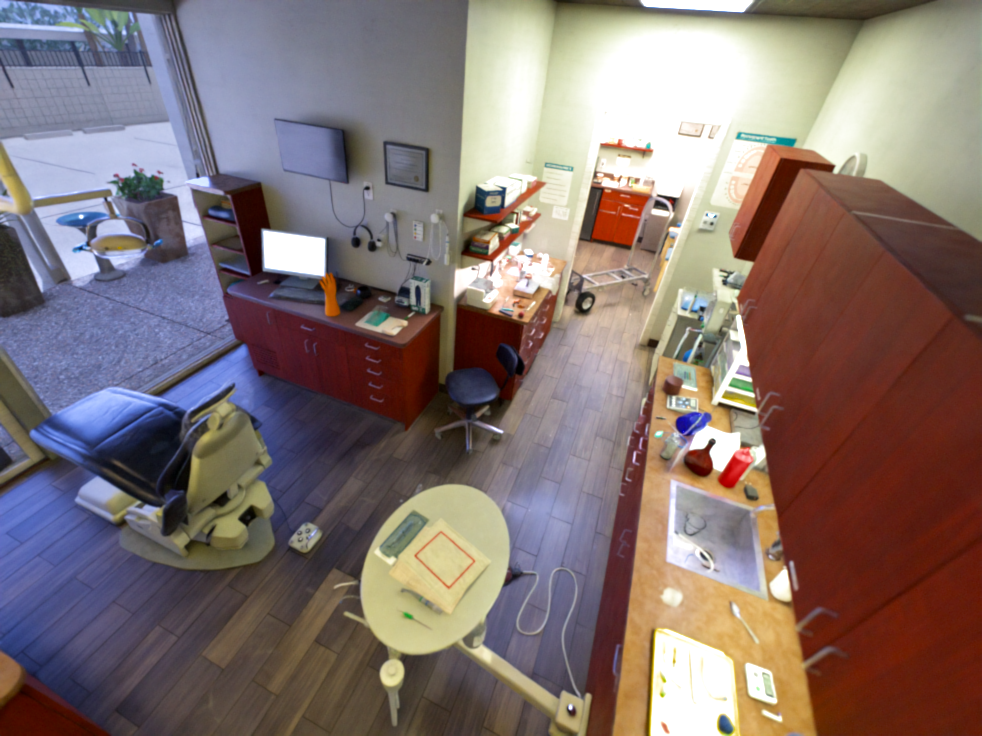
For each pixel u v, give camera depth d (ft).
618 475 10.425
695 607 5.072
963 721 1.973
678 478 6.637
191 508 6.400
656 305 14.336
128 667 6.637
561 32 11.413
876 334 3.521
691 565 6.055
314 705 6.432
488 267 11.760
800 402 4.425
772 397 5.142
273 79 9.210
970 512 2.252
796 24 9.691
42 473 9.283
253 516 7.768
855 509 3.120
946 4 6.200
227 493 7.542
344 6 7.890
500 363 11.258
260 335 11.182
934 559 2.372
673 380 8.246
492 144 9.879
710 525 6.608
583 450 11.001
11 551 7.912
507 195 9.866
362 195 9.907
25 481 9.096
